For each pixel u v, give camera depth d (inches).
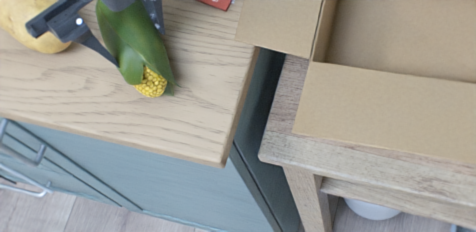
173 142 28.65
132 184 47.36
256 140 35.07
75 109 29.91
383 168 30.85
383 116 26.32
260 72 32.50
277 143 32.05
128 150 36.18
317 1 29.24
